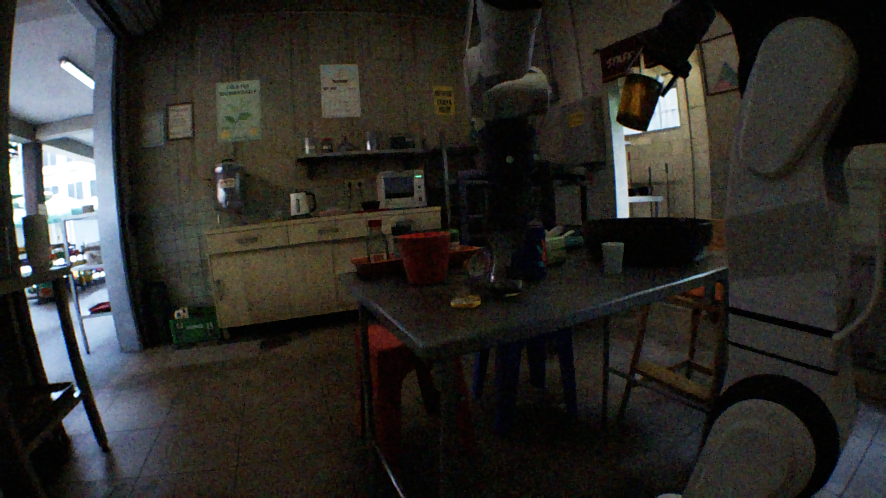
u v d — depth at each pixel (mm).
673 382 1093
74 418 1457
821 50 185
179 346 2607
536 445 1295
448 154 3605
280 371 2137
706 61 1997
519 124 536
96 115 2200
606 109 2949
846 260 256
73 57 3482
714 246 1211
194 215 2886
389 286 783
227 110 2870
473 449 1287
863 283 1278
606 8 2664
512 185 560
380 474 1208
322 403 1743
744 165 274
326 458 1307
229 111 2877
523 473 1149
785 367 273
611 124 2936
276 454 1326
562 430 1365
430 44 3411
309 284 2848
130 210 2638
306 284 2840
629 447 1183
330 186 3264
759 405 268
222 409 1672
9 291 793
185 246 2886
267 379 2027
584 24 2939
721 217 2141
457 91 3562
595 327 2458
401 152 3230
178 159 2781
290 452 1342
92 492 975
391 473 833
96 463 1142
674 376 1130
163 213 2789
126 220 2401
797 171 231
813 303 247
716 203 2162
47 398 1012
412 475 1195
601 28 2776
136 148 2636
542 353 1692
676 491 918
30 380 1099
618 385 1643
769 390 274
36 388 1066
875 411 923
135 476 1106
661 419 1308
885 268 1176
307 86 3082
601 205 3208
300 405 1725
